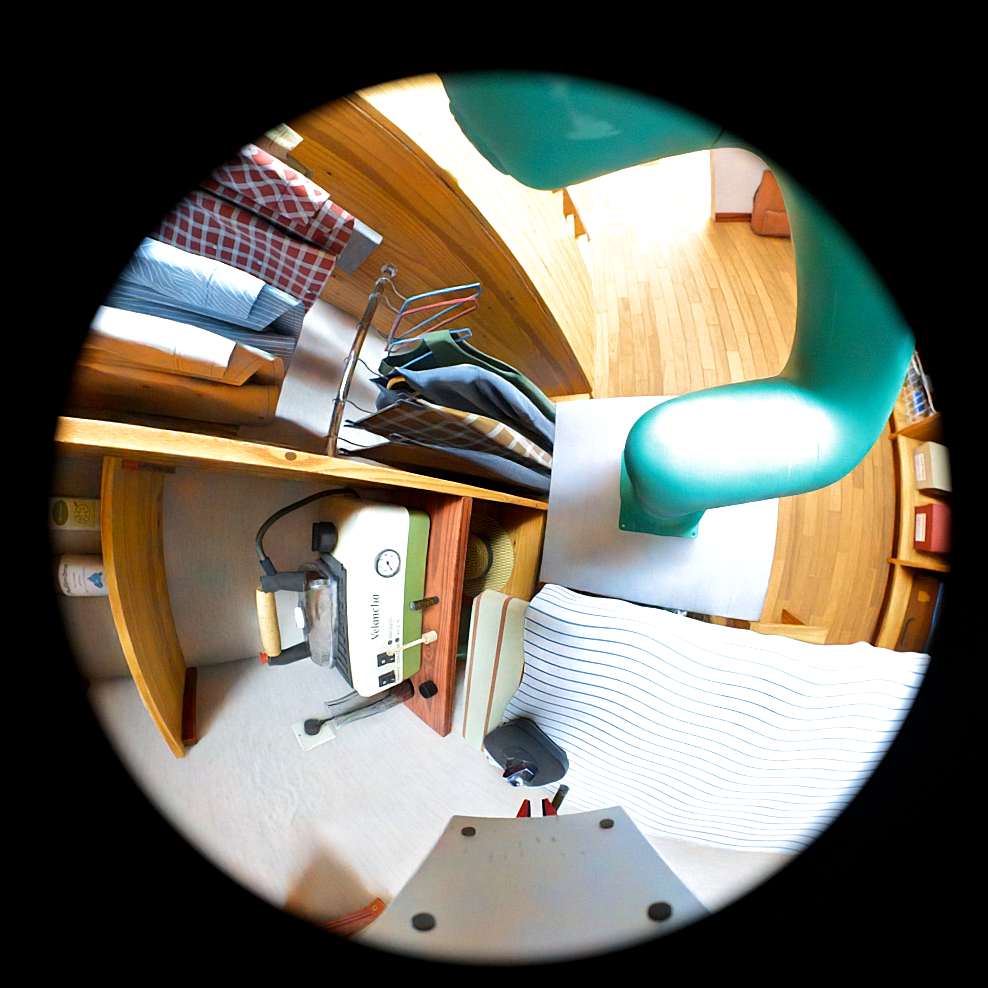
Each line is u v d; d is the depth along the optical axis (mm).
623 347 1006
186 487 324
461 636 713
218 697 282
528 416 639
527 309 575
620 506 369
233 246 126
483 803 277
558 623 290
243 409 260
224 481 412
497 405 584
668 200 668
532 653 312
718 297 685
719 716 167
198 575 358
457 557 416
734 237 517
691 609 299
